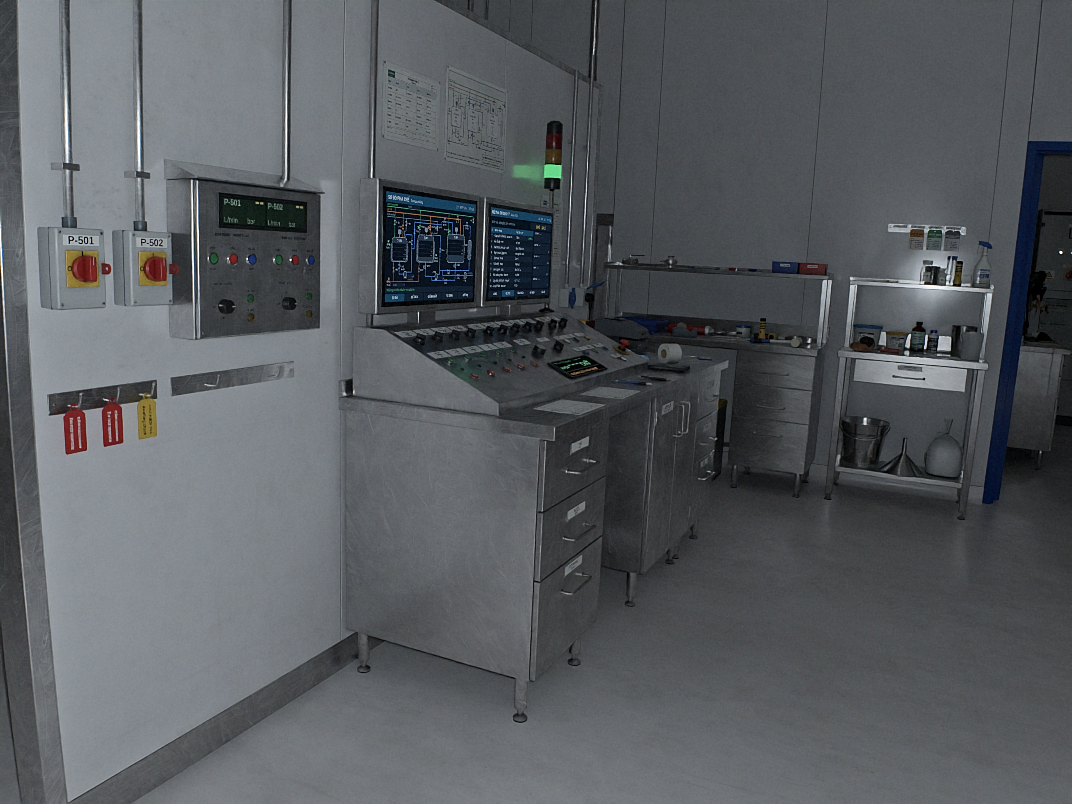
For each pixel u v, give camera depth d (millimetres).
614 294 5782
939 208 4807
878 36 4817
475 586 2354
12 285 1538
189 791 1985
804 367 4733
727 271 5061
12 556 1627
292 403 2295
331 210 2348
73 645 1743
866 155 4943
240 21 1961
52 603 1688
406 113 2604
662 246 5584
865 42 4853
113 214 1719
